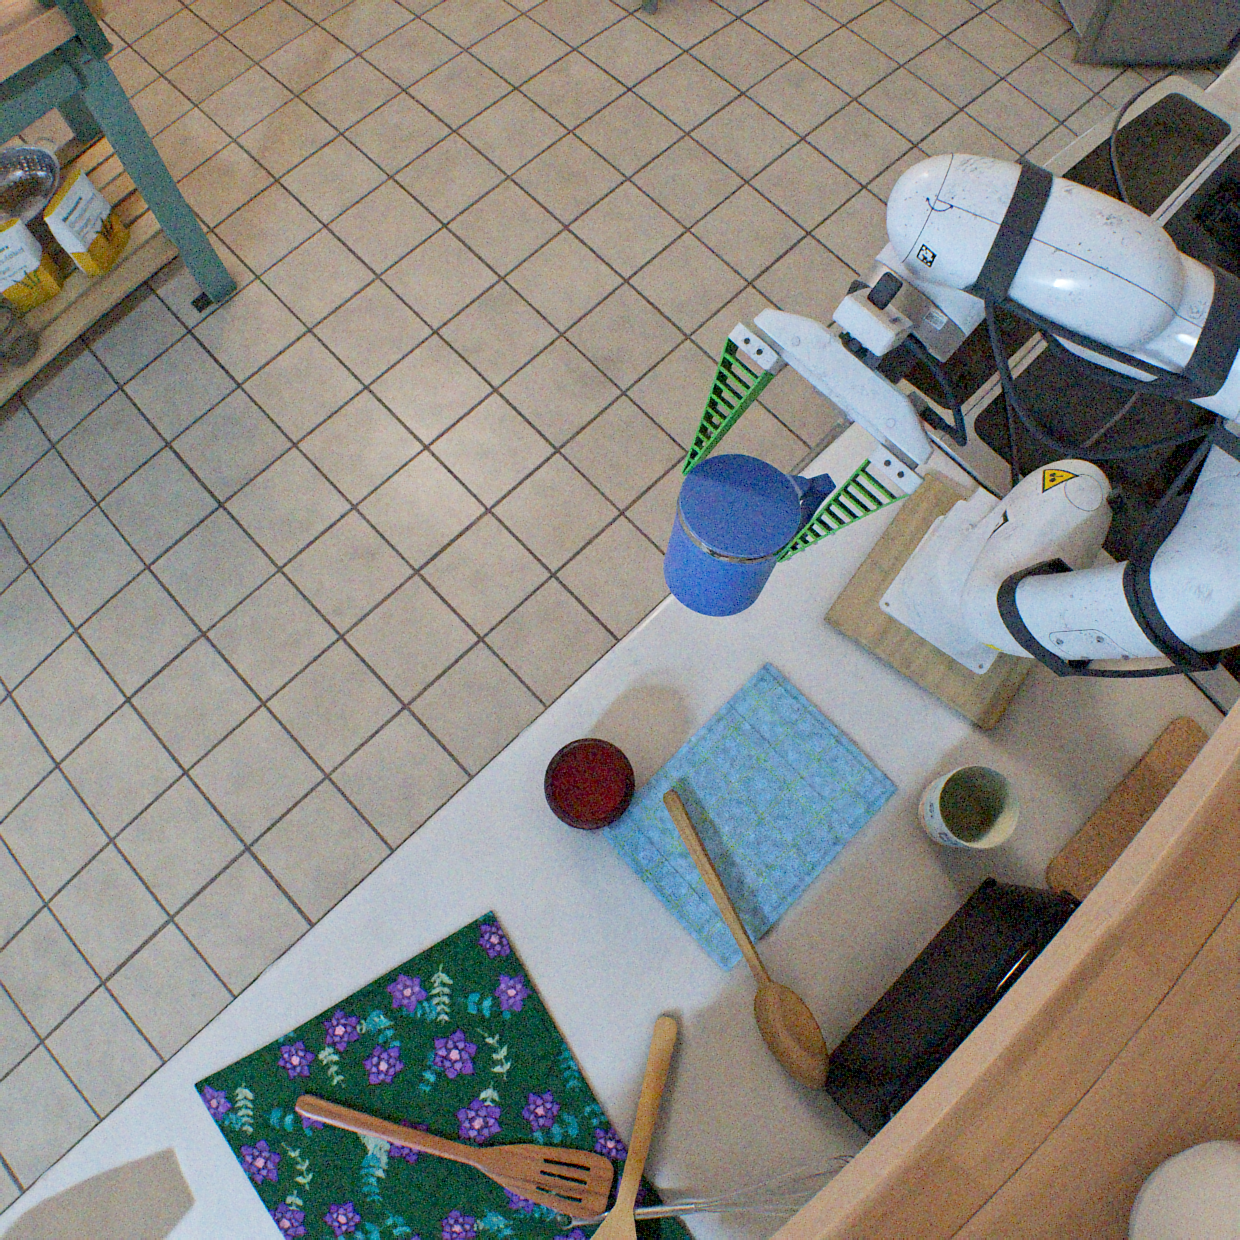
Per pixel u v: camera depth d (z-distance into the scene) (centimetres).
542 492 201.6
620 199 222.0
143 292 214.4
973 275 50.6
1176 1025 33.3
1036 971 36.3
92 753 185.3
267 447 203.7
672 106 229.9
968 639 92.3
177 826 181.8
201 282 204.6
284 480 201.7
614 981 89.6
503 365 209.8
